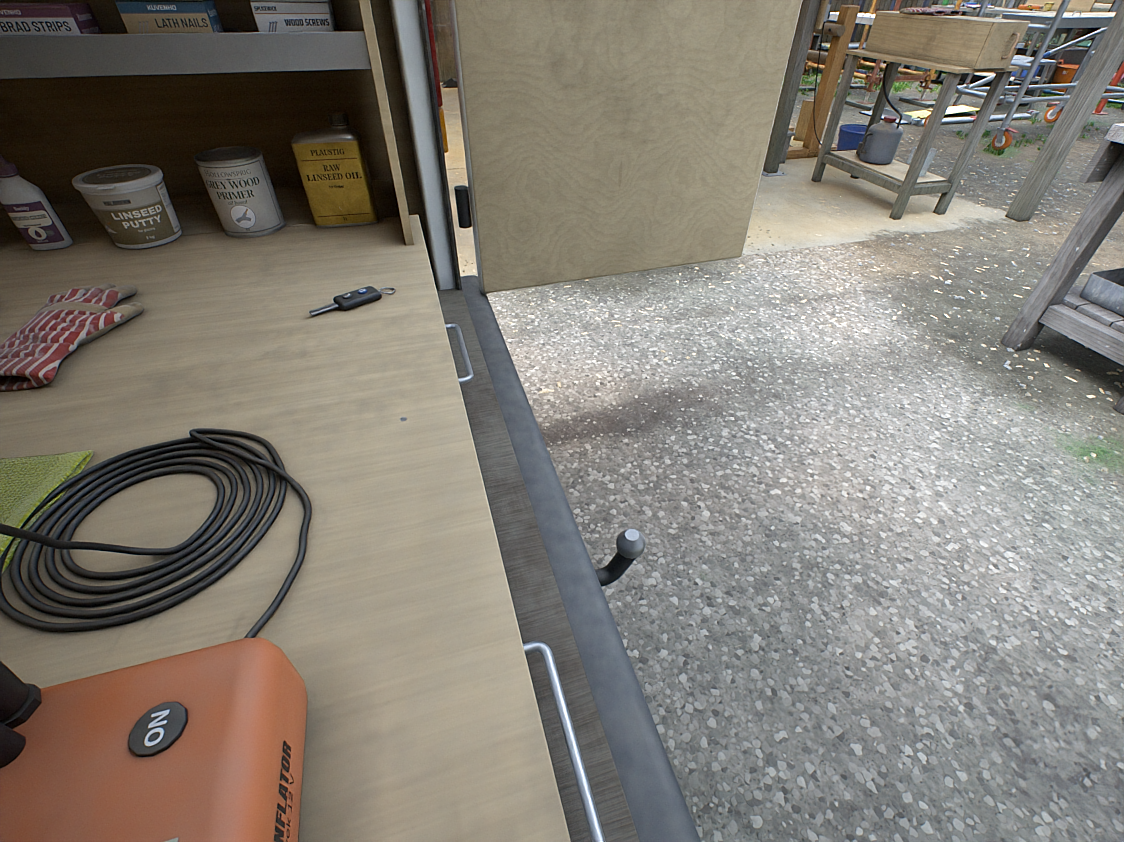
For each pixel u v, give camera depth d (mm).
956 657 1202
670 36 1144
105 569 444
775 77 1274
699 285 2607
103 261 900
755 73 1252
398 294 822
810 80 7406
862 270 2761
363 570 446
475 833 311
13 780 253
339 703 365
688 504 1537
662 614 1273
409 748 345
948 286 2631
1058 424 1831
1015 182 3967
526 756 342
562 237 1354
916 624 1261
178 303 792
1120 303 1937
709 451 1707
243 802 252
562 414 1840
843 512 1521
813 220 3306
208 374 656
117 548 429
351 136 941
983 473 1646
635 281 2632
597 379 2000
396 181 893
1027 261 2872
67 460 528
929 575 1365
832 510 1526
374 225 1039
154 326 741
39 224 903
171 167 1144
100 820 241
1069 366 2104
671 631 1241
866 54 3294
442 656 391
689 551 1412
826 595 1317
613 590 1321
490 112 1124
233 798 250
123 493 508
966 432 1793
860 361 2113
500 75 1088
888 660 1195
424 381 650
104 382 641
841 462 1676
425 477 528
